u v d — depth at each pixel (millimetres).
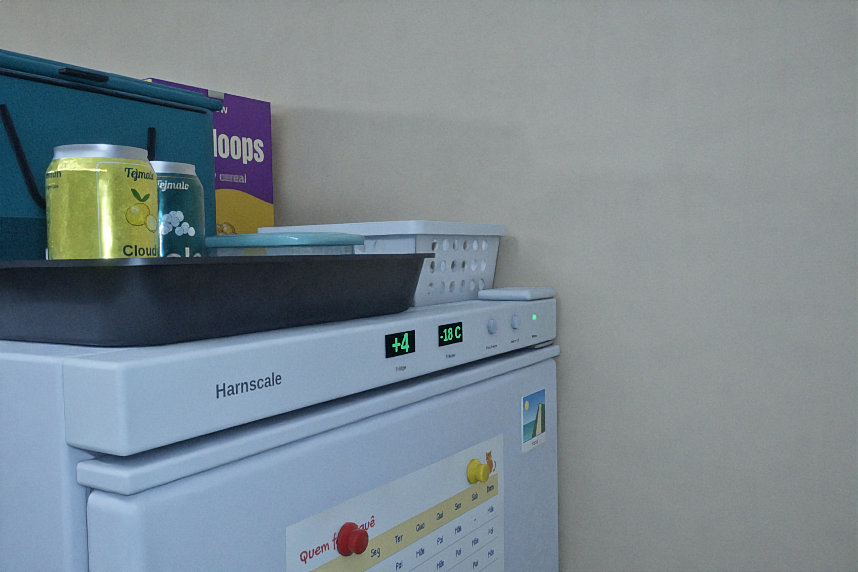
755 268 741
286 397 462
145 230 476
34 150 614
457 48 898
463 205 905
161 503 381
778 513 741
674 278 781
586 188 825
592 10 811
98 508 377
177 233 548
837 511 715
